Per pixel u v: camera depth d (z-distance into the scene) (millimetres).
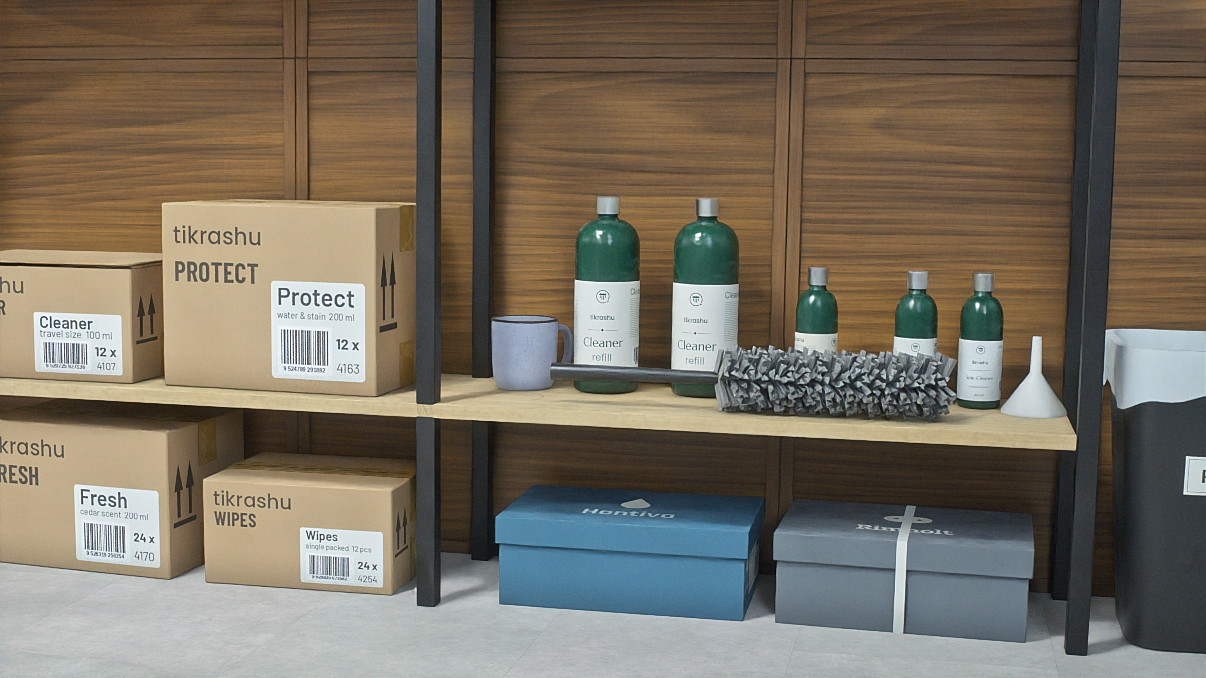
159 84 2235
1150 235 1974
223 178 2230
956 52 1995
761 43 2049
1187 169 1955
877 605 1872
